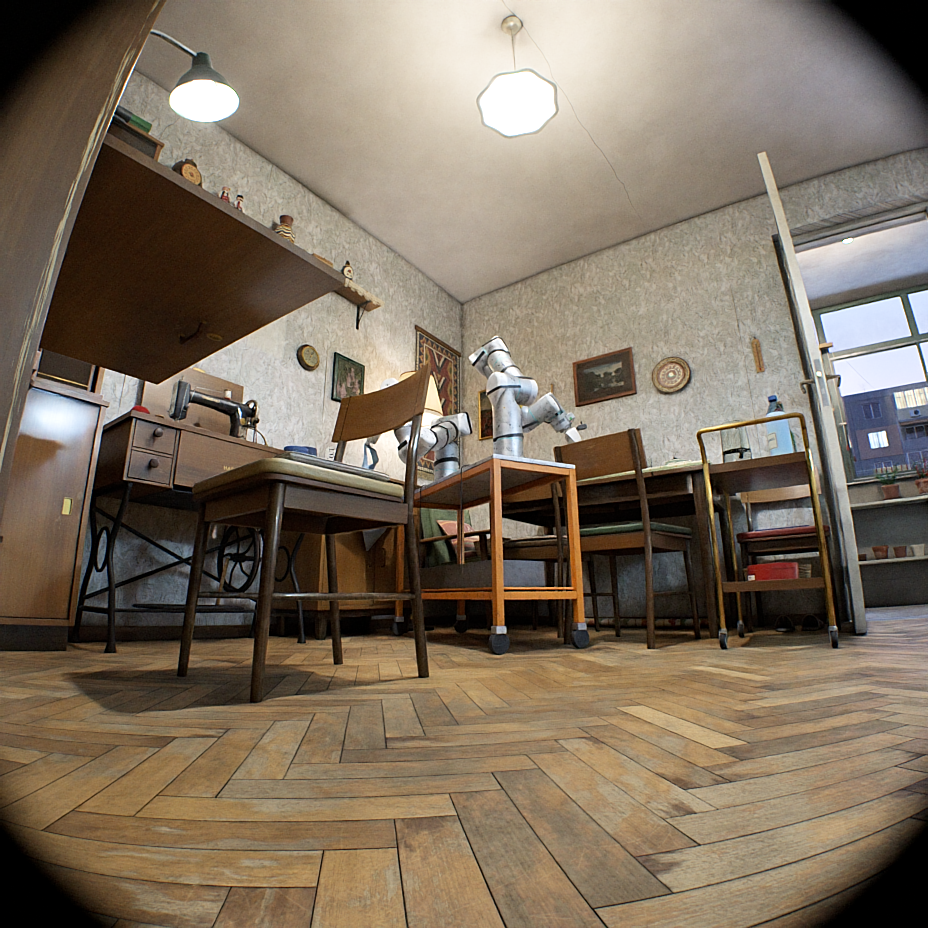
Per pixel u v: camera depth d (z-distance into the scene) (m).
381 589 2.545
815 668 1.126
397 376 3.516
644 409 3.253
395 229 3.462
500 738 0.682
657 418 3.191
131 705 0.802
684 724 0.719
